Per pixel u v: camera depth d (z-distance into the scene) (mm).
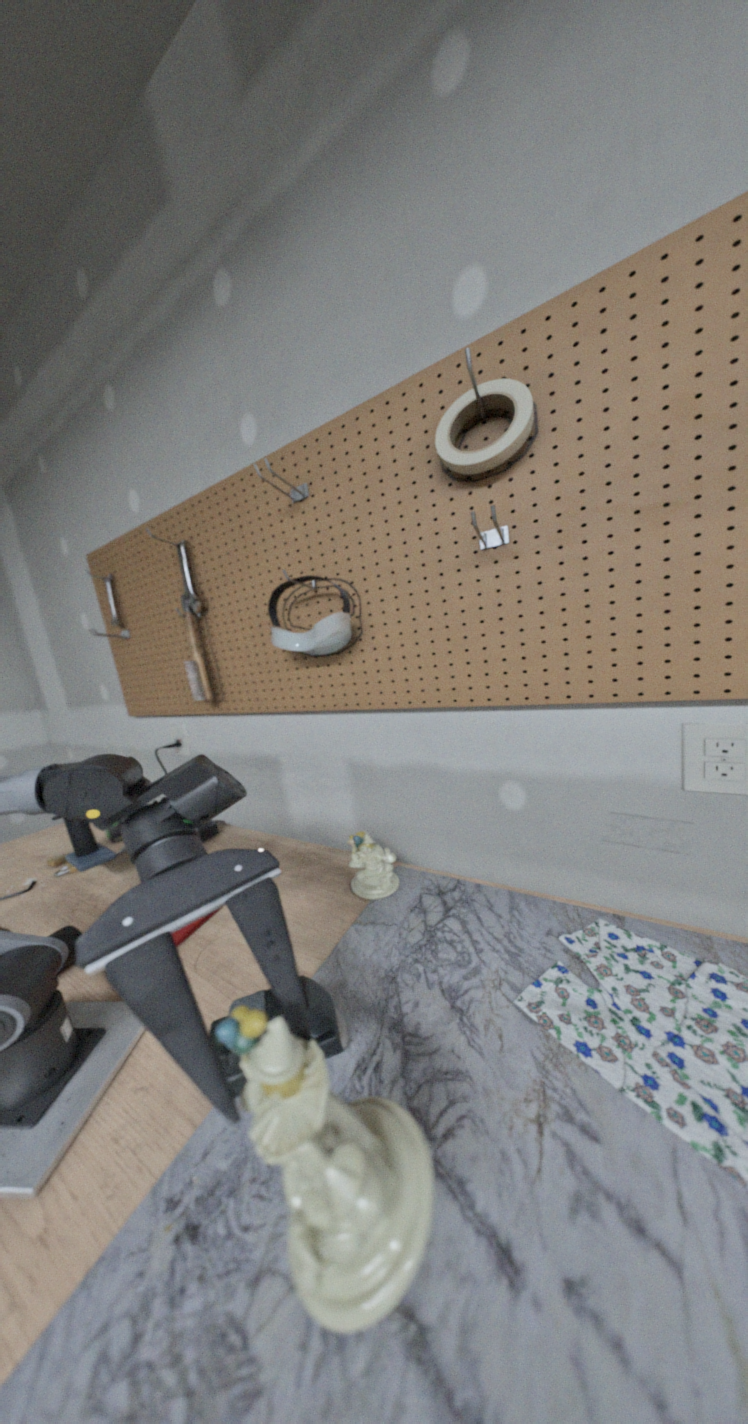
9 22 536
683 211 346
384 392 498
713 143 328
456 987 387
